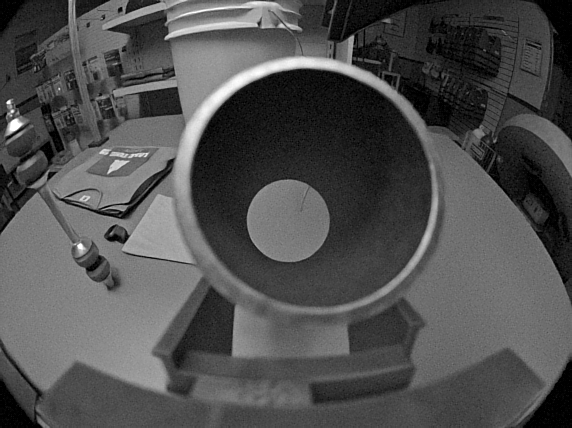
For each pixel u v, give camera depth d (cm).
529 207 99.7
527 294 20.7
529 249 27.7
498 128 179.5
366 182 8.1
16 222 30.4
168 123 69.8
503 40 129.3
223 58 33.4
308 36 93.7
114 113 116.9
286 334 21.2
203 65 34.4
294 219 34.6
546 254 25.9
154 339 19.5
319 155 9.8
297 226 33.4
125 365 16.6
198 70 35.2
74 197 35.7
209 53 32.7
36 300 19.1
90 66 91.0
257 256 10.0
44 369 12.3
